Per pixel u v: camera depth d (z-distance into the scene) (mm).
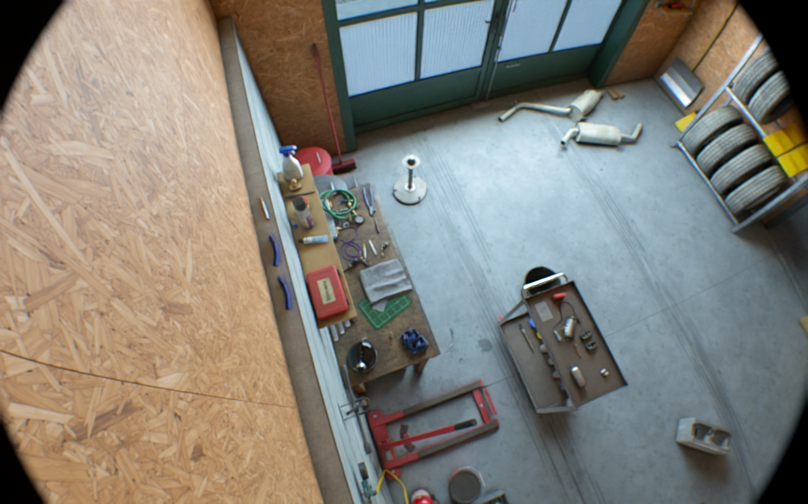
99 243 490
